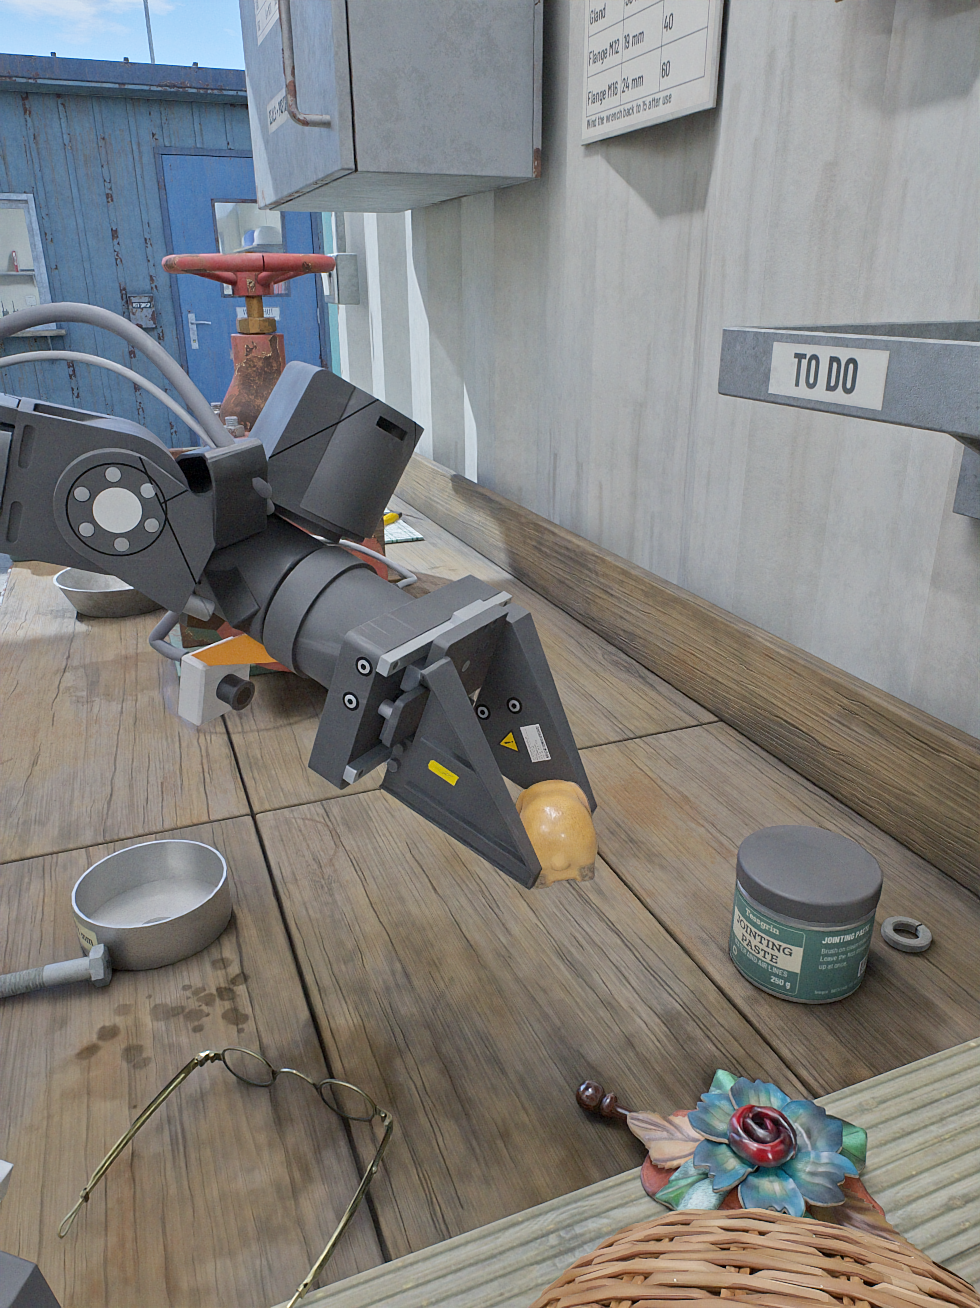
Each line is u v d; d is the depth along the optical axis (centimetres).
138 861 57.7
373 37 91.3
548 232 110.0
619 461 99.2
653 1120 40.3
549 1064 44.9
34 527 36.5
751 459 75.9
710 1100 39.0
